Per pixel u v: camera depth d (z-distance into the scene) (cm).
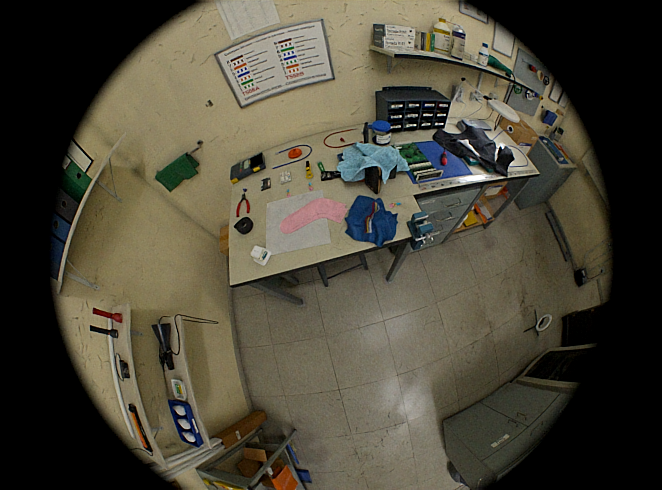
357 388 120.0
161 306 79.2
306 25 37.7
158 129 56.6
